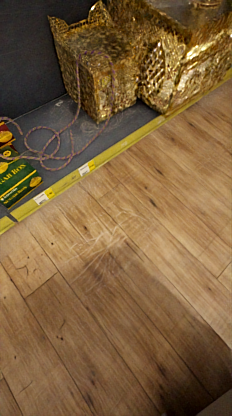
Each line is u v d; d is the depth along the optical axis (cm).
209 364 57.6
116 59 57.9
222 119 99.6
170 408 53.3
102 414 52.0
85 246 69.3
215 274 68.1
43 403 52.3
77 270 65.9
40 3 55.6
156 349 58.2
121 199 77.7
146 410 52.9
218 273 68.3
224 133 95.6
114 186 79.9
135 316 61.3
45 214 73.3
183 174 84.4
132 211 75.9
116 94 67.7
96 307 61.7
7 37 55.7
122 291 64.1
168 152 88.8
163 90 73.5
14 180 54.7
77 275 65.2
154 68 66.5
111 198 77.6
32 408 51.8
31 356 55.9
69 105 77.7
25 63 62.8
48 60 66.7
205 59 65.8
